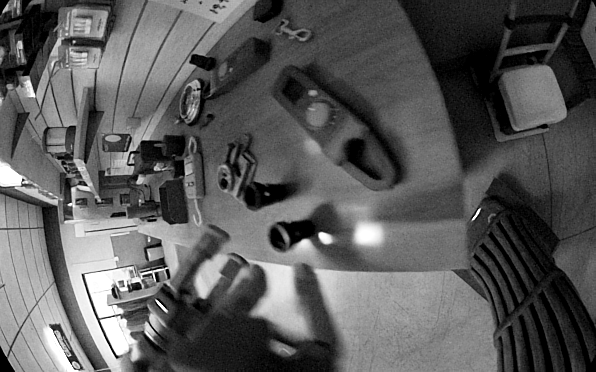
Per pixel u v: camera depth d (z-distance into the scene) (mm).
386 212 249
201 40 480
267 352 62
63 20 110
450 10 422
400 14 209
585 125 278
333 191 296
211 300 247
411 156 226
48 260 1910
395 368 1017
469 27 480
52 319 1155
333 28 276
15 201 917
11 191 682
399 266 237
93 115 565
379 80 243
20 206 1075
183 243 704
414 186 225
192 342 58
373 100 251
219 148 485
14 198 883
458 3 378
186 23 393
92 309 2554
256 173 399
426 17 484
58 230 2361
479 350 665
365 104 258
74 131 434
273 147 367
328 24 281
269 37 366
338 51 275
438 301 900
